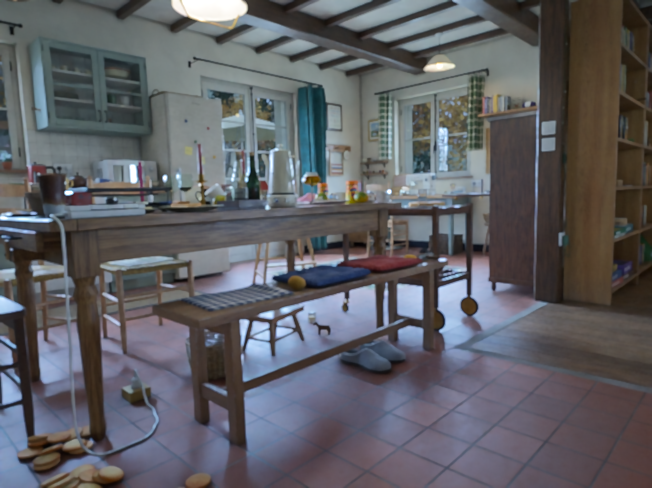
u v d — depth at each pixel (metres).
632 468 1.303
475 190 6.036
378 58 5.640
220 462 1.394
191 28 5.002
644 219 4.067
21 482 1.324
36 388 1.998
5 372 1.687
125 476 1.338
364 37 5.251
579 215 3.170
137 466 1.387
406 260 2.135
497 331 2.611
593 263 3.139
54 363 2.305
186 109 4.384
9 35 3.871
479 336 2.527
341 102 6.883
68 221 1.377
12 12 3.877
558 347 2.313
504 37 5.582
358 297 3.577
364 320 2.918
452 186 5.800
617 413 1.621
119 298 2.373
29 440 1.514
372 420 1.625
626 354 2.188
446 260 2.366
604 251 3.086
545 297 3.244
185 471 1.354
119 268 2.407
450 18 4.942
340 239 7.034
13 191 2.562
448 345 2.394
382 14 4.774
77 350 2.497
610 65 2.956
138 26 4.645
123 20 4.536
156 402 1.823
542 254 3.229
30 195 1.824
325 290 1.719
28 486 1.305
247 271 5.010
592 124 3.060
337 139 6.864
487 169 5.885
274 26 4.478
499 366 2.087
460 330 2.647
